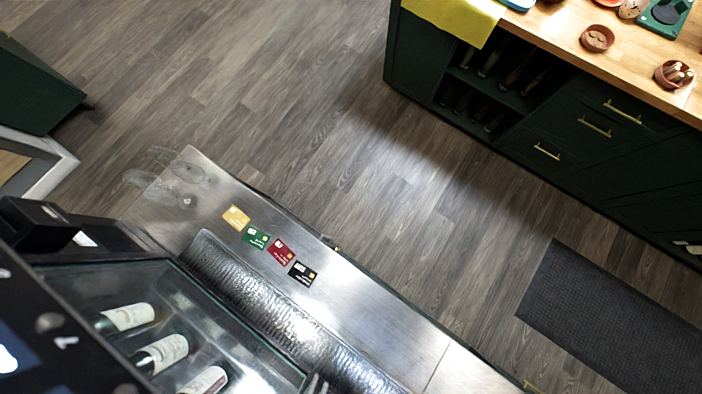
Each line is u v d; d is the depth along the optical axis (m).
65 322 0.319
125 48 2.146
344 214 1.790
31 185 1.735
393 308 0.795
